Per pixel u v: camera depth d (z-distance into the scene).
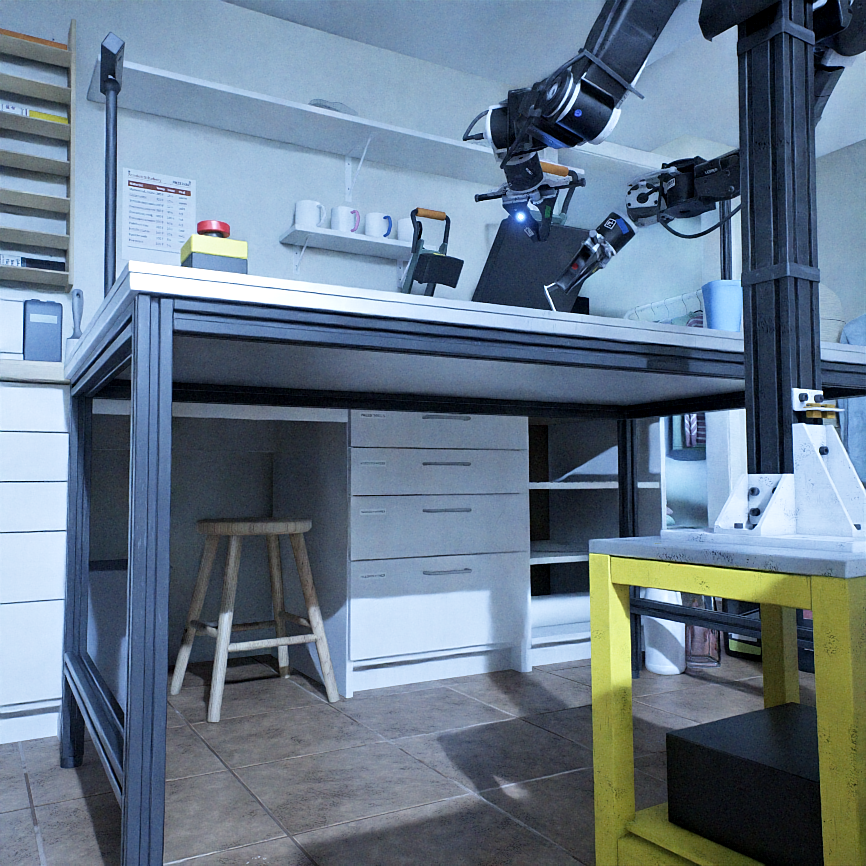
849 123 3.610
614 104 1.007
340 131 2.659
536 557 2.412
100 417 2.342
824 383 1.476
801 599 0.761
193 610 2.119
